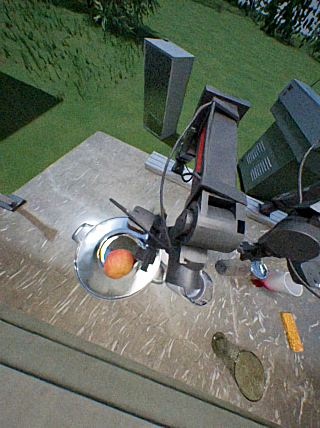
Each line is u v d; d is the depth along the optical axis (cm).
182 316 37.9
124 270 27.9
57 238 39.7
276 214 61.6
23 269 34.6
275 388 35.3
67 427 22.1
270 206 55.3
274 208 54.3
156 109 164.3
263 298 45.8
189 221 12.4
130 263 29.5
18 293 32.3
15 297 31.9
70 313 32.8
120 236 37.8
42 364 30.4
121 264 27.4
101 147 61.0
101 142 62.5
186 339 35.7
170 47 128.1
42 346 34.5
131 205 50.7
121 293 32.3
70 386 28.6
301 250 17.5
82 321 32.6
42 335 38.6
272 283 39.4
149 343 33.6
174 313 37.8
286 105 122.3
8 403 21.9
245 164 180.3
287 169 126.1
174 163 56.4
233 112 16.6
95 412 25.4
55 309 32.5
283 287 36.4
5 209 40.1
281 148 129.0
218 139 15.4
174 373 32.1
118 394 31.0
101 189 50.9
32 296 32.6
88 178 51.8
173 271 16.7
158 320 36.2
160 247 23.8
